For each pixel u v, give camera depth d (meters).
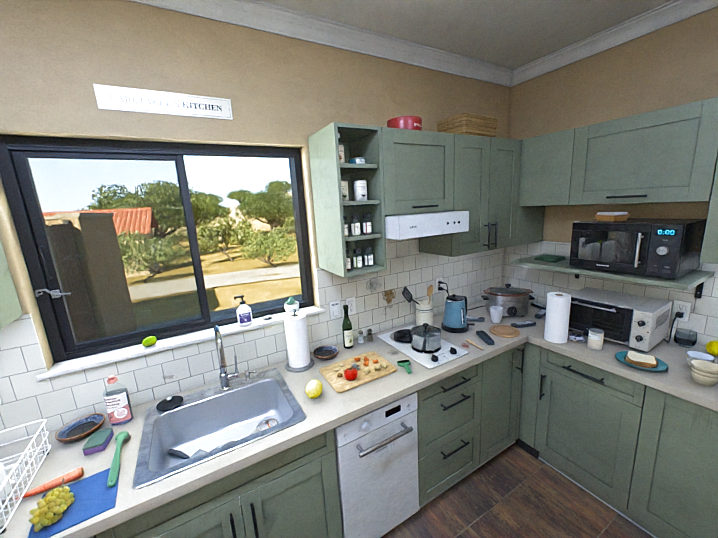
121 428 1.263
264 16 1.424
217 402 1.453
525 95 2.295
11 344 1.175
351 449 1.357
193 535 1.069
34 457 1.103
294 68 1.553
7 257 1.140
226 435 1.451
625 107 1.807
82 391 1.307
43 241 1.248
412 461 1.575
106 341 1.404
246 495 1.148
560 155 1.847
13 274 1.155
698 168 1.368
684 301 1.707
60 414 1.282
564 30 1.766
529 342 1.939
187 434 1.401
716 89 1.500
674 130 1.420
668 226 1.439
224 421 1.478
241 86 1.445
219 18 1.354
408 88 1.913
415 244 2.124
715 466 1.291
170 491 0.968
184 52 1.316
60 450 1.161
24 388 1.213
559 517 1.691
